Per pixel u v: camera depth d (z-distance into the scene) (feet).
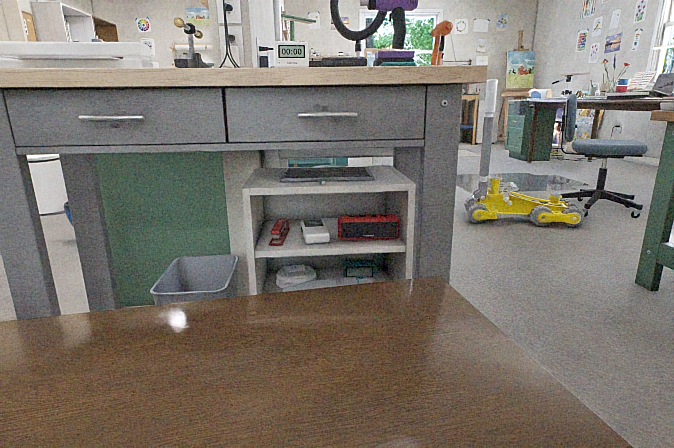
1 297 6.115
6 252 3.475
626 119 17.430
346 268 4.392
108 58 3.443
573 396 1.798
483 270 6.784
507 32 23.871
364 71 3.160
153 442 1.589
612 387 4.063
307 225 4.049
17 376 1.986
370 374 1.952
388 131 3.426
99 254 4.651
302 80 3.146
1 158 3.272
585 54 19.789
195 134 3.324
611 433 1.604
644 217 9.541
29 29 16.859
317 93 3.305
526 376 1.926
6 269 3.514
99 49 3.531
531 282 6.330
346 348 2.155
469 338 2.230
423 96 3.370
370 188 3.564
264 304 2.628
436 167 3.538
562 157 18.332
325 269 4.789
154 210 5.443
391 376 1.936
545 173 14.997
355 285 2.874
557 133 21.462
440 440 1.576
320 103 3.327
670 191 5.621
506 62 23.403
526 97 24.951
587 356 4.540
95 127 3.258
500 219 9.550
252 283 3.725
